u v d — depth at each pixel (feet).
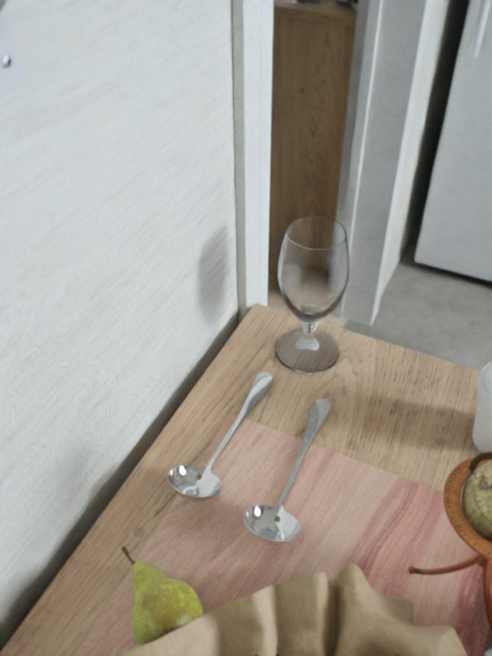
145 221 1.889
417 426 2.296
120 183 1.713
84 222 1.617
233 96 2.179
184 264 2.212
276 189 6.266
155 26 1.651
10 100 1.277
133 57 1.604
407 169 5.893
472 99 5.601
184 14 1.758
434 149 7.164
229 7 1.976
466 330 6.297
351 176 5.363
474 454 2.204
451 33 5.907
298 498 2.062
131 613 1.789
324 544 1.942
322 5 5.127
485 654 1.557
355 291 6.170
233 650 1.660
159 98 1.766
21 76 1.268
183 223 2.115
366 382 2.457
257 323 2.713
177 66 1.802
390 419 2.320
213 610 1.692
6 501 1.662
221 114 2.136
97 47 1.469
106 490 2.172
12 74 1.246
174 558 1.910
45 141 1.402
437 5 4.929
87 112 1.503
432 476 2.137
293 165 6.009
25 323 1.521
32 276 1.494
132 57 1.600
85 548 1.947
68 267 1.611
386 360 2.546
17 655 1.718
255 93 2.227
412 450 2.217
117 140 1.644
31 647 1.733
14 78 1.253
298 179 6.081
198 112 1.989
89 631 1.764
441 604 1.805
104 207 1.678
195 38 1.847
